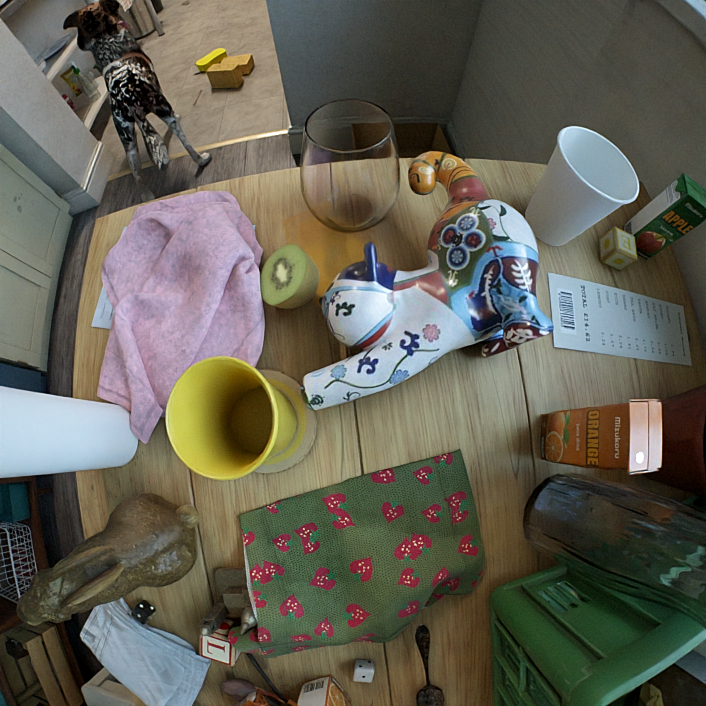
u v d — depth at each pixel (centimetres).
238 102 130.6
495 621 21.8
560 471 27.2
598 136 22.6
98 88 120.6
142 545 19.0
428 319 22.0
